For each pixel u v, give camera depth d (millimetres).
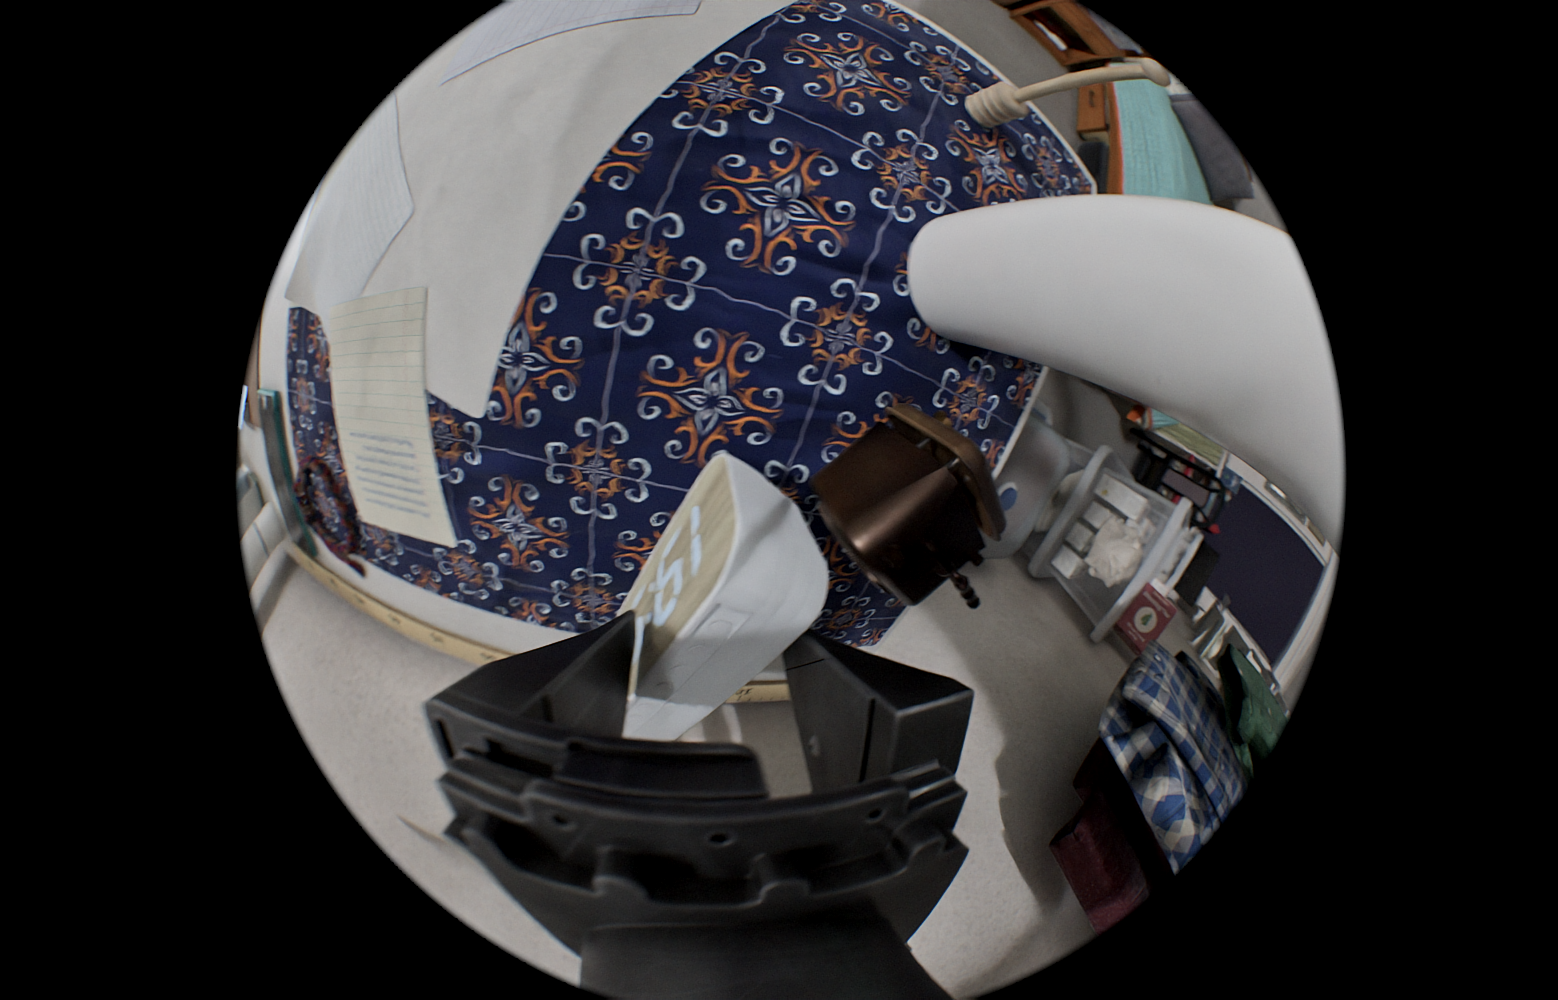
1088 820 86
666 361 111
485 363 87
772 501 108
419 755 64
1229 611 840
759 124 74
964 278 86
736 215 91
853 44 54
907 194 98
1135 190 385
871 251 108
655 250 91
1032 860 103
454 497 105
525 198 64
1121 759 107
